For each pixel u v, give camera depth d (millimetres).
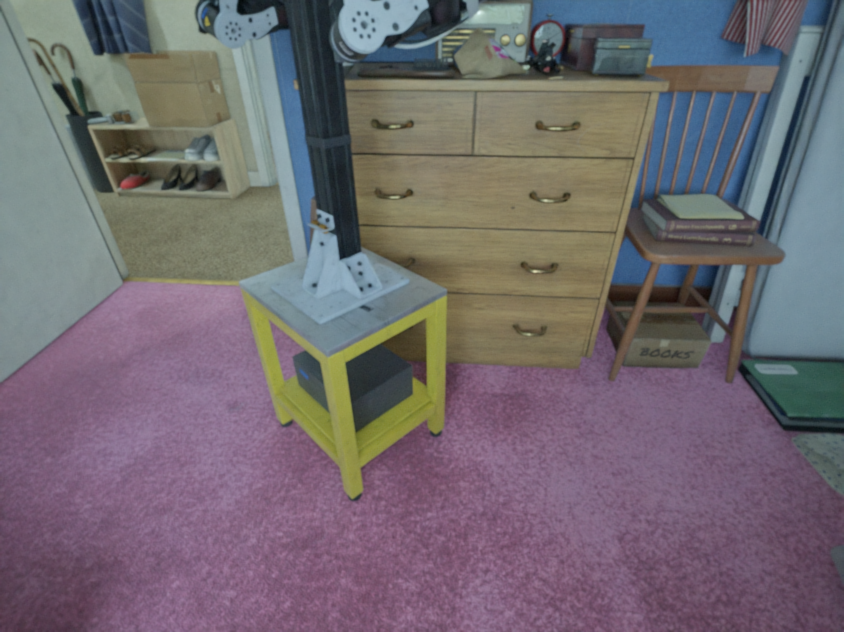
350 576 937
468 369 1485
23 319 1501
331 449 1042
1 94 1411
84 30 2512
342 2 610
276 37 1383
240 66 2689
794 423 1269
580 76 1039
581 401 1360
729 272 1489
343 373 863
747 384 1418
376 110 1054
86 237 1753
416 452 1203
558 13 1290
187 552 981
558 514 1053
